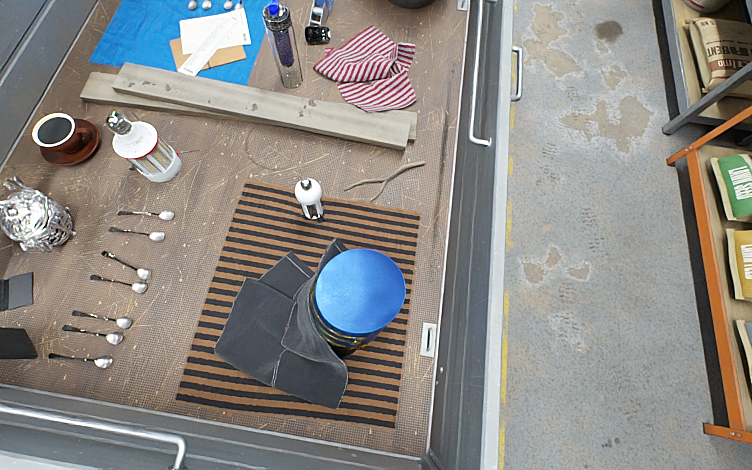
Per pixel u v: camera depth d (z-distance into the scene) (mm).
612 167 1624
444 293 835
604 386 1310
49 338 789
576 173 1607
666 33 1913
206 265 855
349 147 976
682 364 1345
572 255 1476
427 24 1137
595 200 1565
